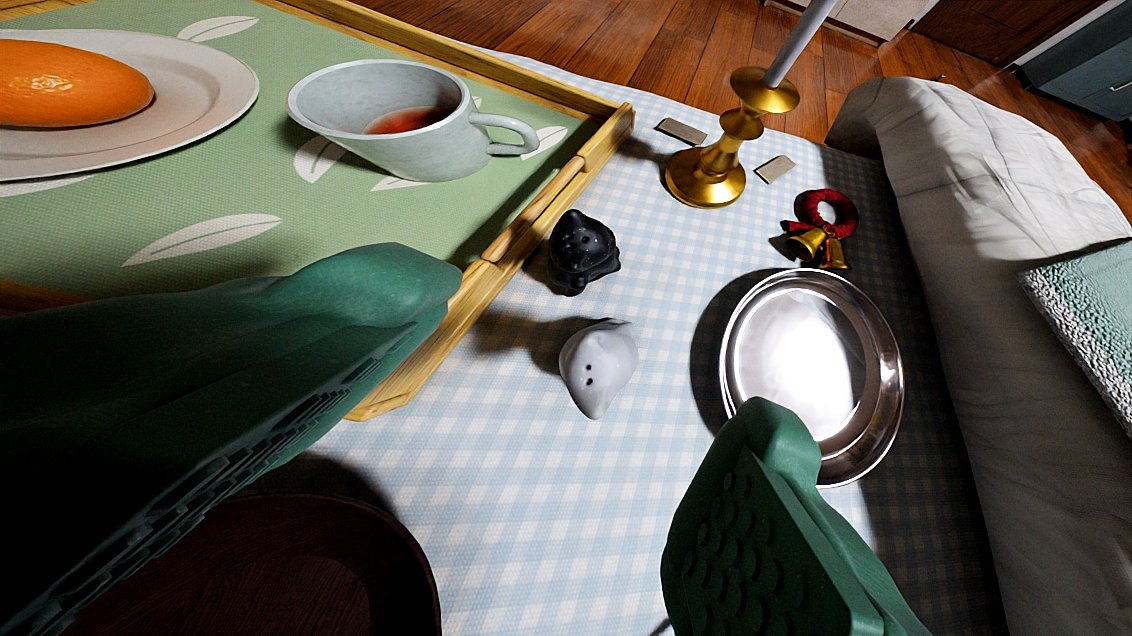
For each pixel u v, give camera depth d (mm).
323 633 131
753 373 240
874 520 215
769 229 323
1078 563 164
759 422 61
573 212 157
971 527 231
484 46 946
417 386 172
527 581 155
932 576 208
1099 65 2173
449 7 985
